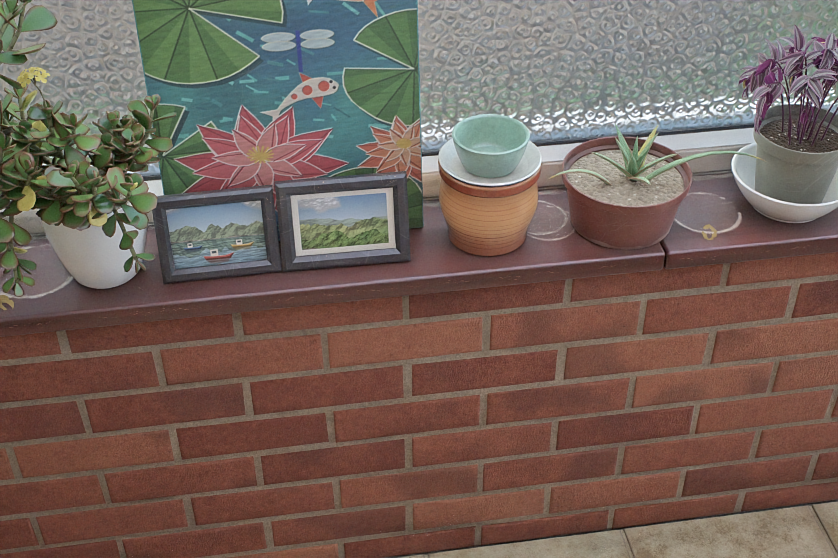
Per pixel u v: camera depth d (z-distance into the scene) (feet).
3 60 3.816
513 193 4.601
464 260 4.826
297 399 5.233
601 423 5.652
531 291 5.033
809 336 5.483
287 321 4.928
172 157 4.647
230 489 5.557
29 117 4.092
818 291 5.304
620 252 4.863
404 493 5.757
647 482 5.997
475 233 4.735
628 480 5.964
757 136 4.886
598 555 6.073
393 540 5.984
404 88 4.639
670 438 5.815
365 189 4.658
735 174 5.016
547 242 4.922
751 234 4.957
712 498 6.176
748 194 4.961
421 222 4.982
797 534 6.172
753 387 5.655
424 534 5.992
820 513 6.283
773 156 4.852
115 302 4.624
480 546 6.175
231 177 4.733
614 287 5.094
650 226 4.779
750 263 5.127
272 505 5.668
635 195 4.805
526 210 4.717
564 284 5.043
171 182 4.705
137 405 5.108
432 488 5.766
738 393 5.665
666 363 5.460
